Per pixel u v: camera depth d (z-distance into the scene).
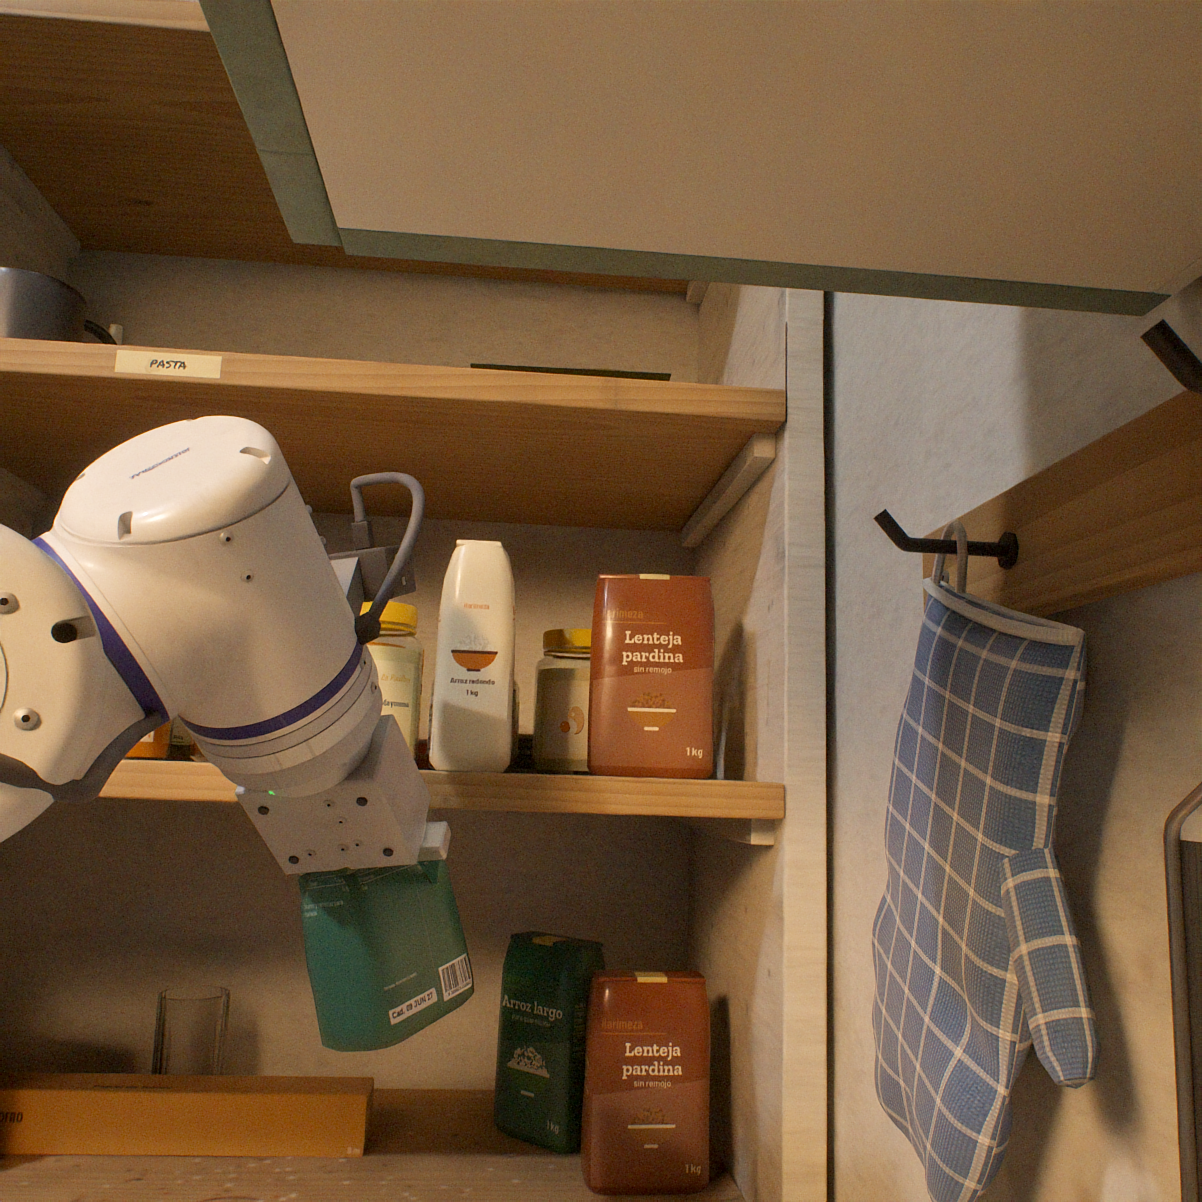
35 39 0.804
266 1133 0.836
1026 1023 0.388
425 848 0.605
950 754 0.430
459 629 0.746
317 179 0.317
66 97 0.875
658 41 0.249
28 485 1.031
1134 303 0.375
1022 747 0.376
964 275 0.359
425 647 1.114
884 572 0.675
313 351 1.158
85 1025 1.020
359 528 0.648
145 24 0.786
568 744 0.853
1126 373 0.415
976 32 0.242
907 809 0.472
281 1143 0.835
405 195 0.321
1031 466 0.488
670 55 0.254
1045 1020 0.348
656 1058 0.798
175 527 0.419
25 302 0.797
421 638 1.115
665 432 0.816
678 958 1.084
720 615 0.989
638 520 1.101
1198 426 0.342
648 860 1.098
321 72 0.265
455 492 1.014
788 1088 0.703
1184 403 0.350
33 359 0.734
